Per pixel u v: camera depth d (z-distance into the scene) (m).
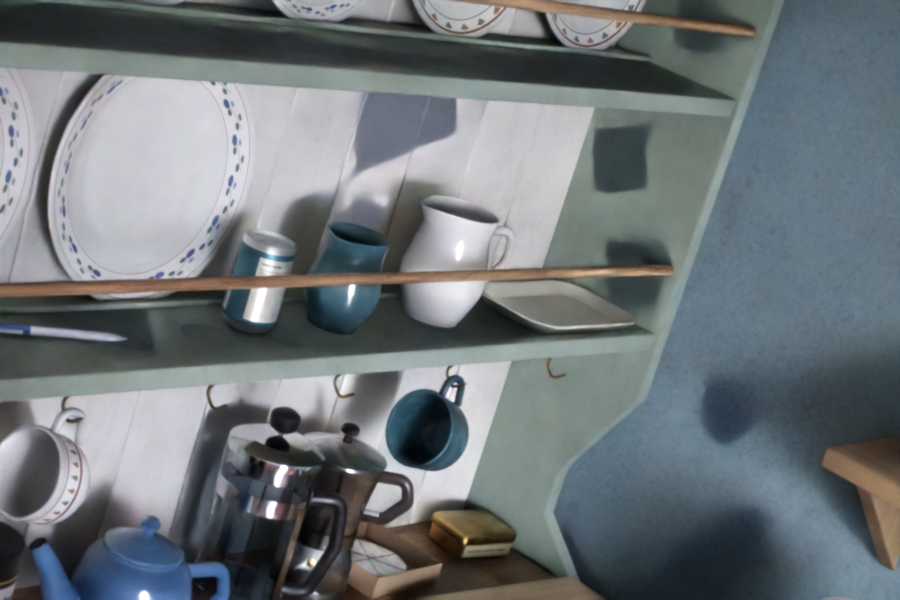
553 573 2.623
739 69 2.441
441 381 2.560
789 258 2.488
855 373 2.439
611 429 2.649
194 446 2.285
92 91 1.949
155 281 1.889
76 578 2.094
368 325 2.227
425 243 2.270
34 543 2.058
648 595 2.622
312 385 2.386
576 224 2.587
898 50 2.395
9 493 1.950
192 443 2.278
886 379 2.416
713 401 2.557
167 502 2.287
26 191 1.928
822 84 2.455
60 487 1.898
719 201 2.544
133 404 2.188
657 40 2.508
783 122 2.488
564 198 2.593
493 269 2.254
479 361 2.283
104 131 1.996
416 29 2.246
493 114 2.426
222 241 2.134
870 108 2.419
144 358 1.942
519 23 2.395
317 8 2.101
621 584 2.646
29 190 1.972
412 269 2.275
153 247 2.087
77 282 1.823
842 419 2.451
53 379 1.836
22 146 1.913
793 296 2.486
